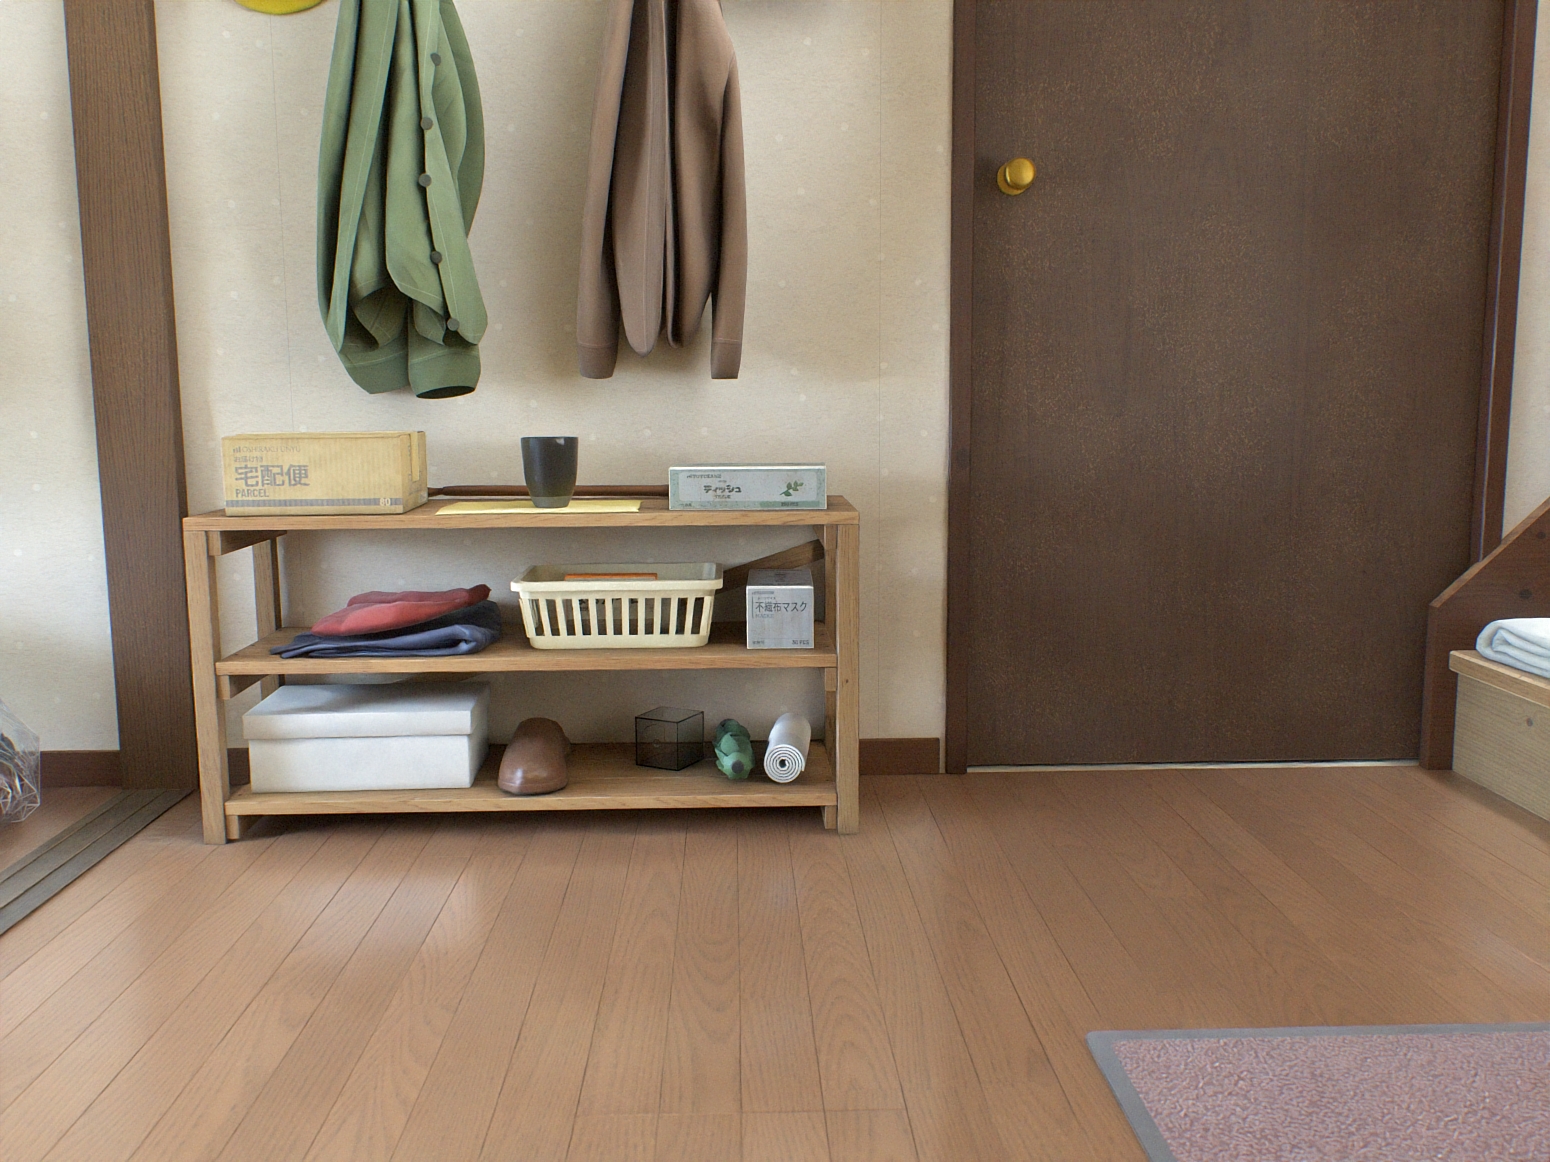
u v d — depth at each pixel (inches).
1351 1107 46.82
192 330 83.18
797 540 86.08
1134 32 83.18
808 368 84.61
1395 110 84.29
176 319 83.06
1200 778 86.71
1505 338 85.18
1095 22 83.03
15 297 82.59
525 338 83.84
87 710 86.21
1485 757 84.25
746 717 87.56
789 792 76.36
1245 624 88.51
